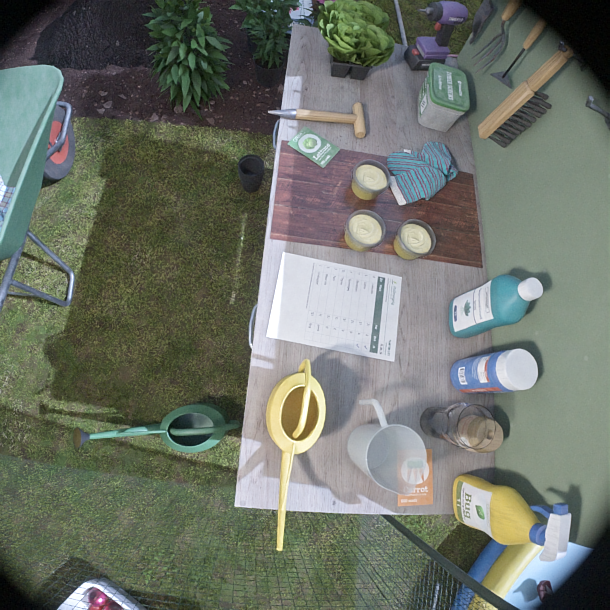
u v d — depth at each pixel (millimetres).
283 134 890
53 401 1432
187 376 1516
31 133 1245
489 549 1387
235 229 1730
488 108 874
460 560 1427
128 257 1627
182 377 1521
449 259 843
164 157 1799
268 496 665
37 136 1053
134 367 1510
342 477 688
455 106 851
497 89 832
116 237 1656
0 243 956
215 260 1678
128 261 1631
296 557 1375
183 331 1571
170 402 1486
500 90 818
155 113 1873
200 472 1427
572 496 504
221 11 2124
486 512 581
